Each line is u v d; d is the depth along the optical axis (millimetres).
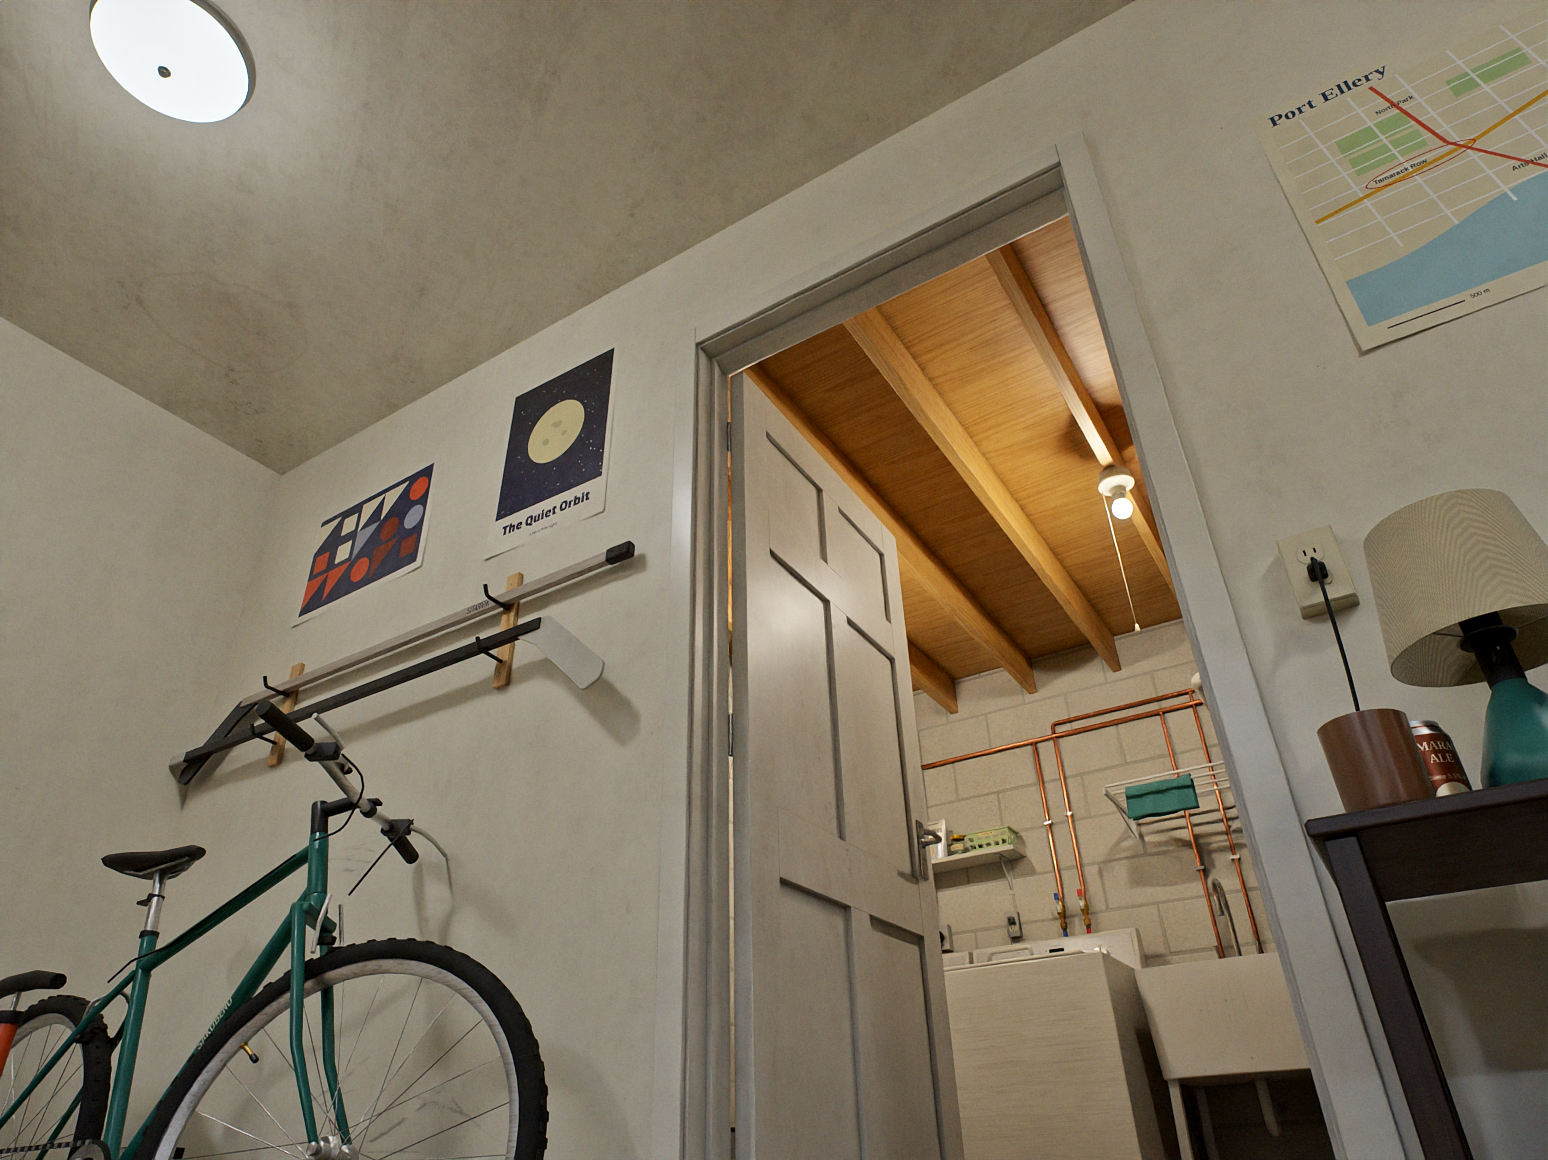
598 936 1789
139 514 2932
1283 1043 3064
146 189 2429
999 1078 3340
